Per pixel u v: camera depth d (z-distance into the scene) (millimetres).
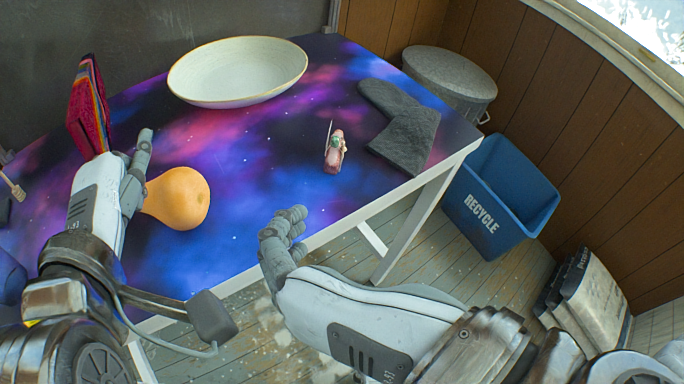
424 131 409
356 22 966
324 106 461
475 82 1006
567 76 813
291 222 185
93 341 77
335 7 619
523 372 64
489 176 1366
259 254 174
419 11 1085
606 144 758
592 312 698
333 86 504
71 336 64
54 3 231
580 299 747
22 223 248
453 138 451
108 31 350
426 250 1176
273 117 431
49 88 323
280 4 552
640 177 638
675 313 485
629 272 751
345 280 123
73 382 52
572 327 780
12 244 223
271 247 152
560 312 831
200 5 444
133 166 182
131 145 369
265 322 928
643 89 514
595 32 587
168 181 255
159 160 356
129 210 163
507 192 1294
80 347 66
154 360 756
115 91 450
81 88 243
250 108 441
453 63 1067
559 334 70
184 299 250
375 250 921
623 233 766
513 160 1210
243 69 508
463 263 1150
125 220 160
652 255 628
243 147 386
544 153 1078
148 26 404
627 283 764
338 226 342
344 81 519
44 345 50
